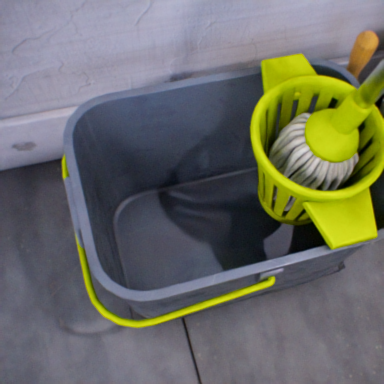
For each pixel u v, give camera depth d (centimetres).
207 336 85.1
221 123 80.4
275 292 89.2
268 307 88.1
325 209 64.0
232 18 76.0
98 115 69.5
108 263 69.5
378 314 89.9
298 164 66.7
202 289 66.0
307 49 88.3
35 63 72.4
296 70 71.4
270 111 69.1
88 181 71.9
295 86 68.5
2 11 63.0
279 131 75.1
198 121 78.2
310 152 65.7
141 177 87.2
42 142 87.3
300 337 86.8
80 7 66.0
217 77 71.3
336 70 74.3
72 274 86.2
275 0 75.3
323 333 87.5
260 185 75.4
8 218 88.5
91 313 84.3
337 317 88.9
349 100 59.2
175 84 70.1
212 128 80.9
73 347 82.0
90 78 78.6
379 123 67.2
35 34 67.7
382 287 91.8
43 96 79.1
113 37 72.4
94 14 67.7
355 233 63.3
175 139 80.5
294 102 81.3
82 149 70.0
